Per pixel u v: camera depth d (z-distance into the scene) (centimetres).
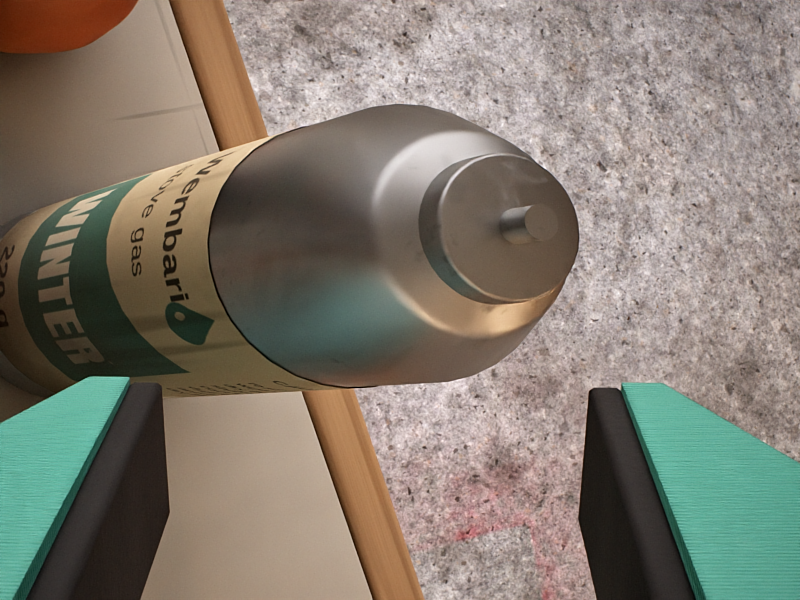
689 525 7.6
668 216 179.0
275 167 30.4
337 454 49.6
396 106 31.0
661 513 7.9
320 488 49.3
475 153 29.6
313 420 49.4
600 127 174.1
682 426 8.9
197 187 32.9
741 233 185.6
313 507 49.1
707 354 180.9
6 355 41.6
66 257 37.3
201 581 46.8
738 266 184.9
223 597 47.1
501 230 28.8
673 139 180.4
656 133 178.9
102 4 41.1
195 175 33.6
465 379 161.1
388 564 50.4
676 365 178.0
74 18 40.9
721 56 186.2
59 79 45.3
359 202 28.8
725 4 187.4
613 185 174.5
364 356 30.1
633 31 178.2
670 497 7.9
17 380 42.9
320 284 29.3
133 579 8.8
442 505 158.4
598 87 174.4
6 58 44.4
